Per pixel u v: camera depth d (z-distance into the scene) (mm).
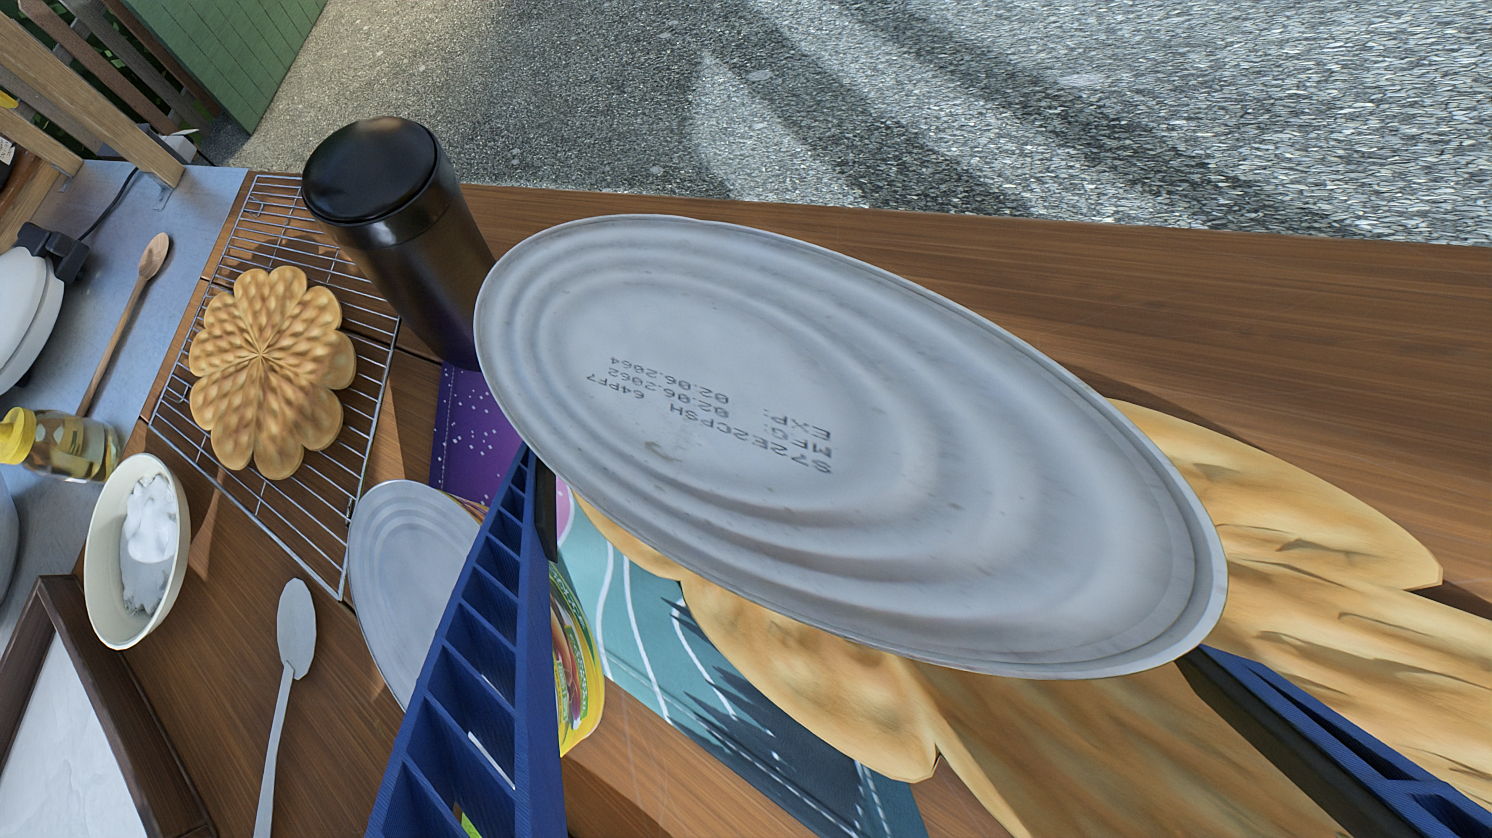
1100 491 91
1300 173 791
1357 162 783
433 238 224
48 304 641
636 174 1102
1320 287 230
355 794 277
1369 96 808
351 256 255
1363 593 198
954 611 94
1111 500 90
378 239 222
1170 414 225
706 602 236
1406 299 225
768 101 1059
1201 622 85
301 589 322
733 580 105
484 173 1304
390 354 347
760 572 103
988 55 958
